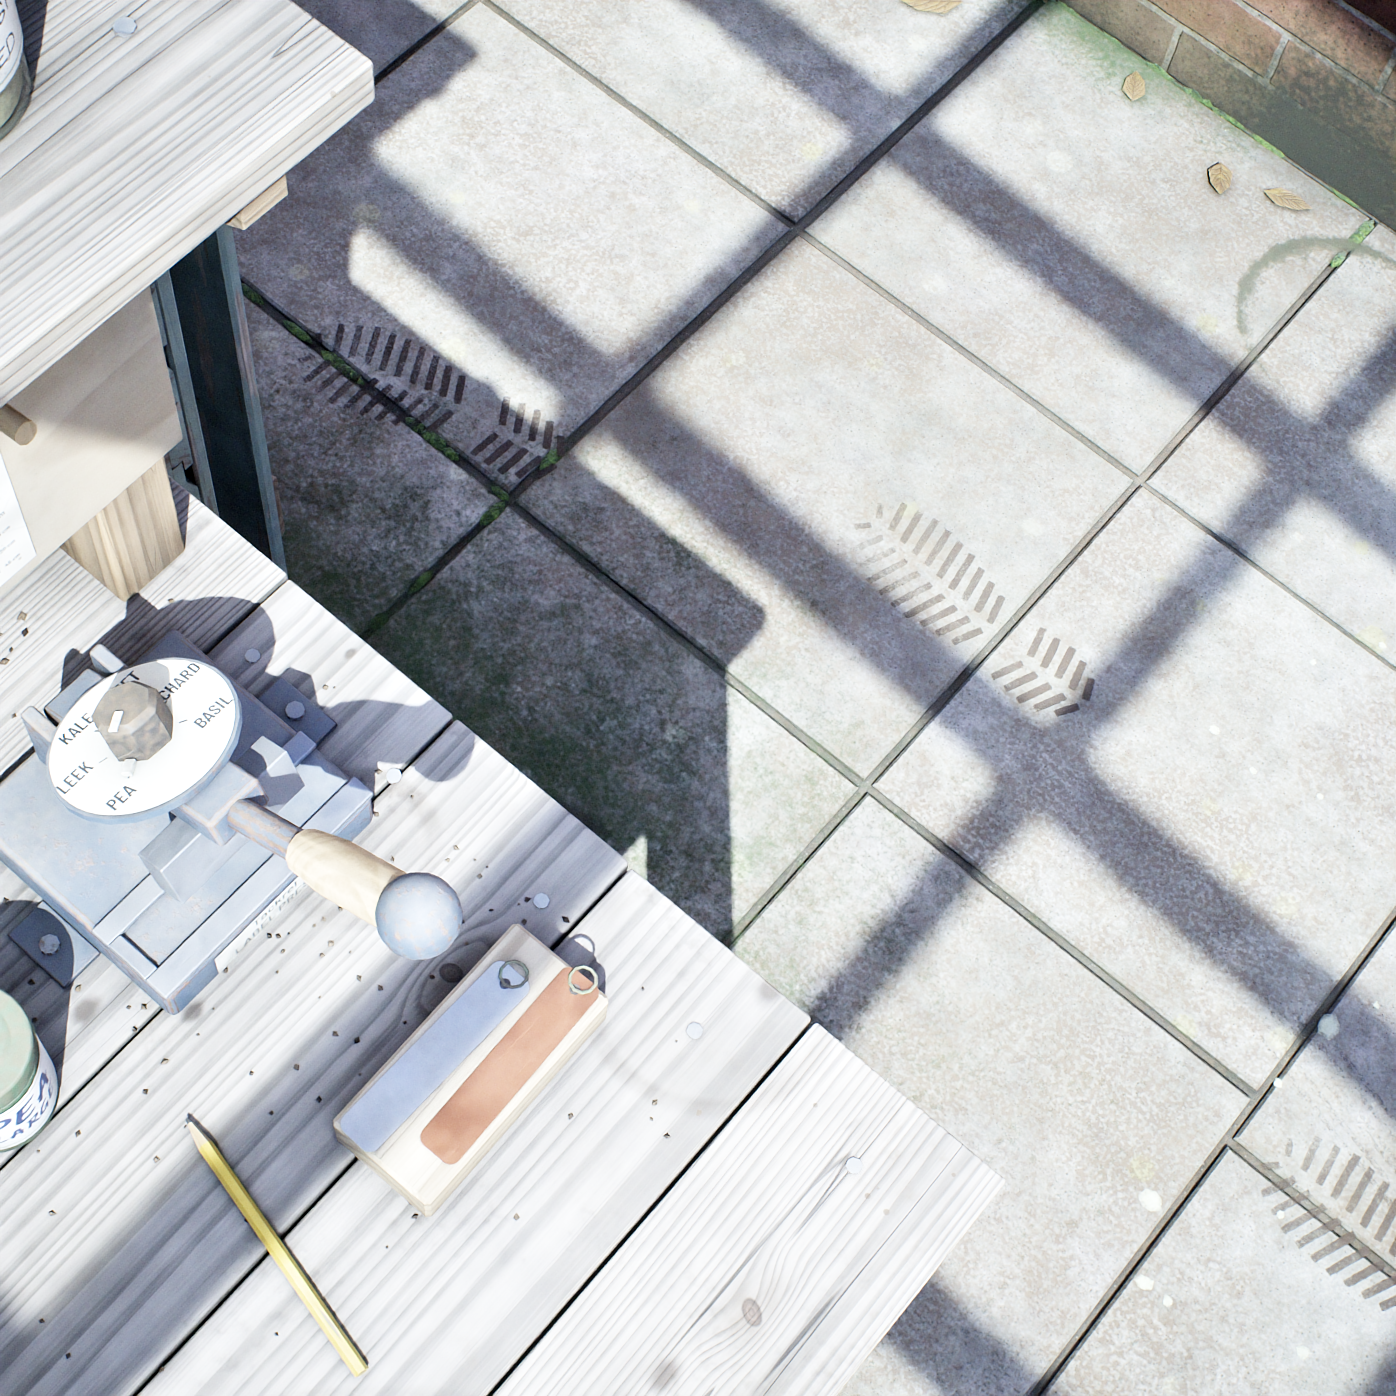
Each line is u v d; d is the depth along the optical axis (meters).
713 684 2.156
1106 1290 1.942
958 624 2.201
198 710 1.045
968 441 2.296
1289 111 2.436
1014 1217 1.960
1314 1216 1.980
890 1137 1.096
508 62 2.455
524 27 2.486
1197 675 2.202
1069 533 2.259
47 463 0.999
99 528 1.118
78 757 1.043
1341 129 2.404
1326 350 2.381
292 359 2.272
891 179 2.430
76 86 0.750
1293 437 2.331
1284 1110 2.023
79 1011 1.090
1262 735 2.179
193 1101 1.076
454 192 2.375
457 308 2.313
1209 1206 1.979
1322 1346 1.935
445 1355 1.035
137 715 1.020
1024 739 2.159
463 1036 1.070
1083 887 2.098
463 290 2.323
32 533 1.027
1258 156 2.484
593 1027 1.095
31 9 0.762
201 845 1.032
